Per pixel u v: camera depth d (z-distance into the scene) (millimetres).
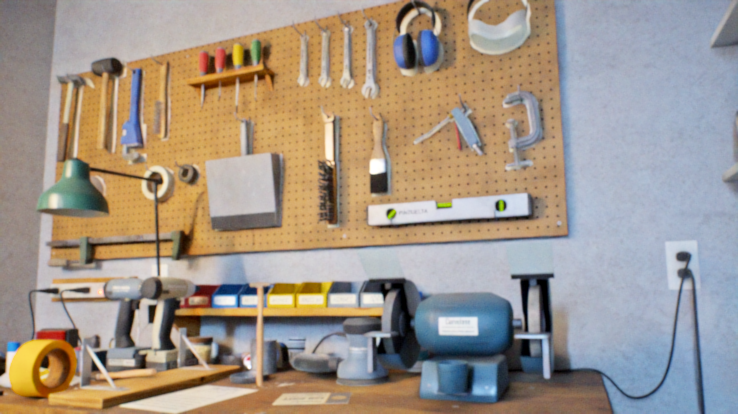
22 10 1821
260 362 1071
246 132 1514
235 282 1536
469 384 898
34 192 1832
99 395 889
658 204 1174
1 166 1726
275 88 1530
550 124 1249
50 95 1905
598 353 1183
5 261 1722
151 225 1636
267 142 1519
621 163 1210
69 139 1807
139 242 1646
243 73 1504
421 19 1394
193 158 1607
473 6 1348
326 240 1419
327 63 1478
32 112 1840
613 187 1210
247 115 1554
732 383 1088
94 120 1775
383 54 1421
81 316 1733
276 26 1586
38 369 941
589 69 1257
